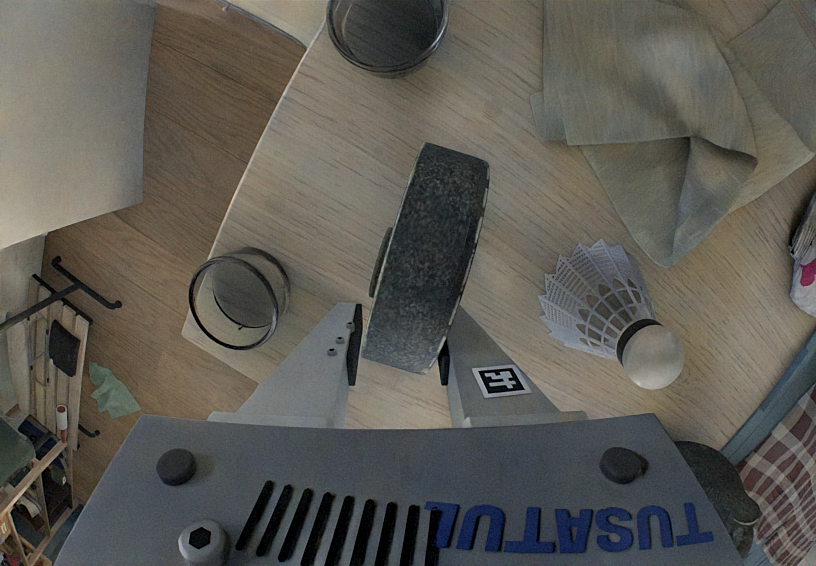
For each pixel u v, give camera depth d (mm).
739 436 242
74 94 707
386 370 232
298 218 203
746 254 196
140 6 822
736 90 139
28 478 1111
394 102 181
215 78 977
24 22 473
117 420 1449
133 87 921
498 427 59
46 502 1410
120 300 1238
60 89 656
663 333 137
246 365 236
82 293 1238
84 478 1644
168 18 909
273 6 442
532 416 81
